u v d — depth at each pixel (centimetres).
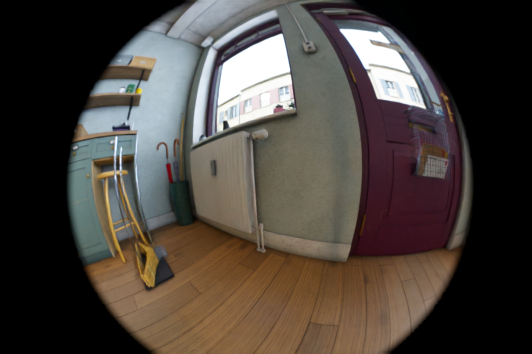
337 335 13.2
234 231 87.2
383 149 38.1
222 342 13.2
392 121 31.8
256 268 54.1
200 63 89.0
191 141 104.4
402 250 34.5
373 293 24.1
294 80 48.1
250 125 66.0
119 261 24.0
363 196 46.6
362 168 45.1
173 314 17.4
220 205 75.9
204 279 42.3
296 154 56.5
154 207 85.2
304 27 29.7
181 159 105.8
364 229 47.9
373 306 18.1
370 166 43.2
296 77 47.1
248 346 13.4
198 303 27.8
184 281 37.4
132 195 62.7
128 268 25.1
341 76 36.0
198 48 76.2
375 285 27.5
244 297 35.5
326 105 44.4
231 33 60.7
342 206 49.5
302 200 59.0
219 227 97.0
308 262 55.8
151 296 19.6
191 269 47.0
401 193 36.2
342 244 50.7
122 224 49.1
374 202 44.2
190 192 119.5
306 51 37.1
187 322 16.8
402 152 32.7
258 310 29.4
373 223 45.1
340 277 40.5
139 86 39.7
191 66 85.3
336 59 33.1
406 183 33.9
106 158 24.8
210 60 88.2
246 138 60.4
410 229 32.2
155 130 77.8
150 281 24.3
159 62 43.1
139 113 54.7
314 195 55.6
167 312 16.7
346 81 35.7
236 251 68.5
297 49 40.4
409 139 28.3
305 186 57.1
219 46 81.1
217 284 40.9
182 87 89.3
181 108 98.8
